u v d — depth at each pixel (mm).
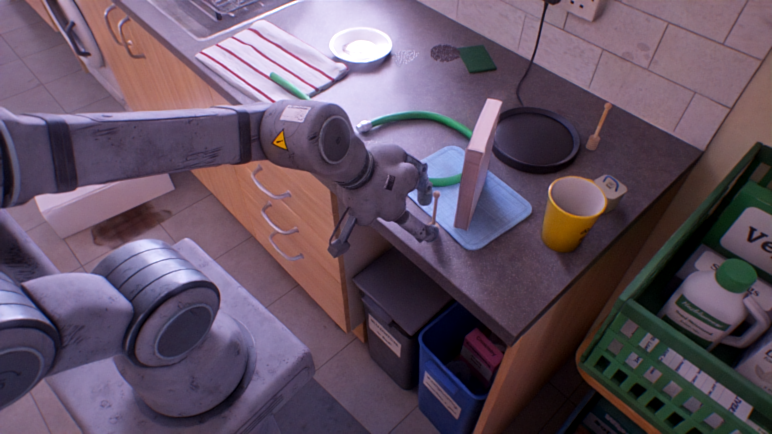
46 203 1951
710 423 801
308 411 1316
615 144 1067
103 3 1690
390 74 1216
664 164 1030
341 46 1269
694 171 1103
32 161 402
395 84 1191
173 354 598
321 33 1325
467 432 1412
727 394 830
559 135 1059
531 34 1216
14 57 2804
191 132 512
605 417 1373
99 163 444
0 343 429
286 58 1243
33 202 2152
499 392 1026
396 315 1307
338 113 575
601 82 1146
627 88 1108
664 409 813
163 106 1831
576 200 881
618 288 1457
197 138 519
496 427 1376
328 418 1305
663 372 768
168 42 1296
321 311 1838
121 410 717
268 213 1565
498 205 952
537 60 1242
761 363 819
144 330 554
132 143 465
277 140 565
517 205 952
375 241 1389
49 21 2676
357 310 1565
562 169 1015
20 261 646
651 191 983
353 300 1505
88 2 1835
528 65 1205
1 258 628
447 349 1521
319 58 1229
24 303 466
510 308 819
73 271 1938
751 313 815
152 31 1346
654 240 1276
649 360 776
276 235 1623
